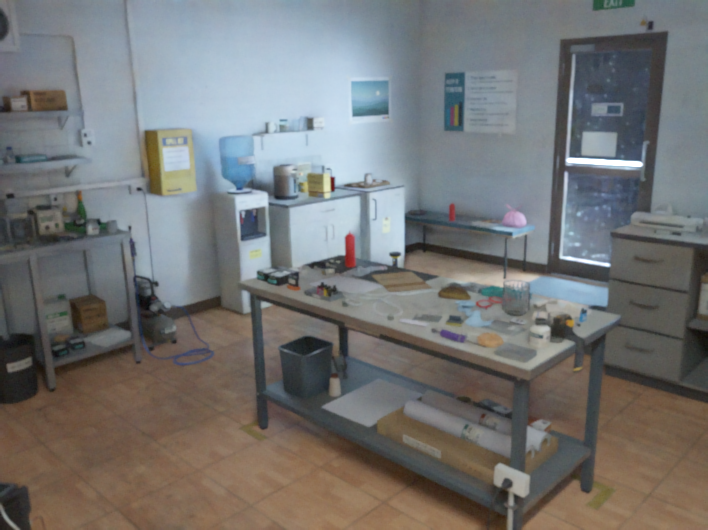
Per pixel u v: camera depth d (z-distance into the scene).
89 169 4.436
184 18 4.750
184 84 4.838
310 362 3.176
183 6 4.729
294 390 3.254
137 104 4.571
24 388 3.753
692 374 3.697
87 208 4.471
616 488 2.826
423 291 2.948
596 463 3.018
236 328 4.873
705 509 2.673
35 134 4.142
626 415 3.455
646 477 2.901
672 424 3.353
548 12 5.643
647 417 3.430
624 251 3.652
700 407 3.525
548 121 5.844
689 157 5.087
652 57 5.143
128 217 4.697
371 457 3.106
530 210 6.149
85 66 4.302
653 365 3.667
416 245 7.164
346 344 3.727
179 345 4.562
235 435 3.334
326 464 3.055
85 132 4.326
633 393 3.703
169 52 4.710
